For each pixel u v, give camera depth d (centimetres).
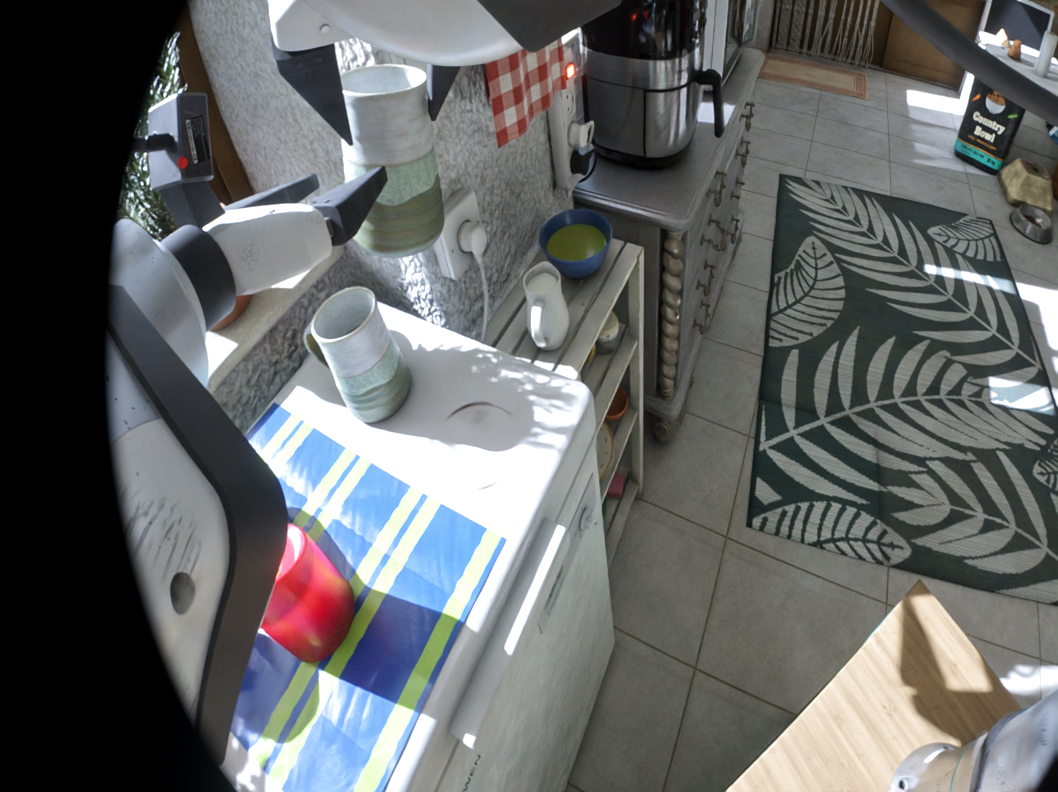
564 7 9.3
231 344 62.2
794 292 207.4
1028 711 33.1
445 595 48.1
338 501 54.2
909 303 202.7
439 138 65.7
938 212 245.2
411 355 68.2
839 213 243.4
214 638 10.0
